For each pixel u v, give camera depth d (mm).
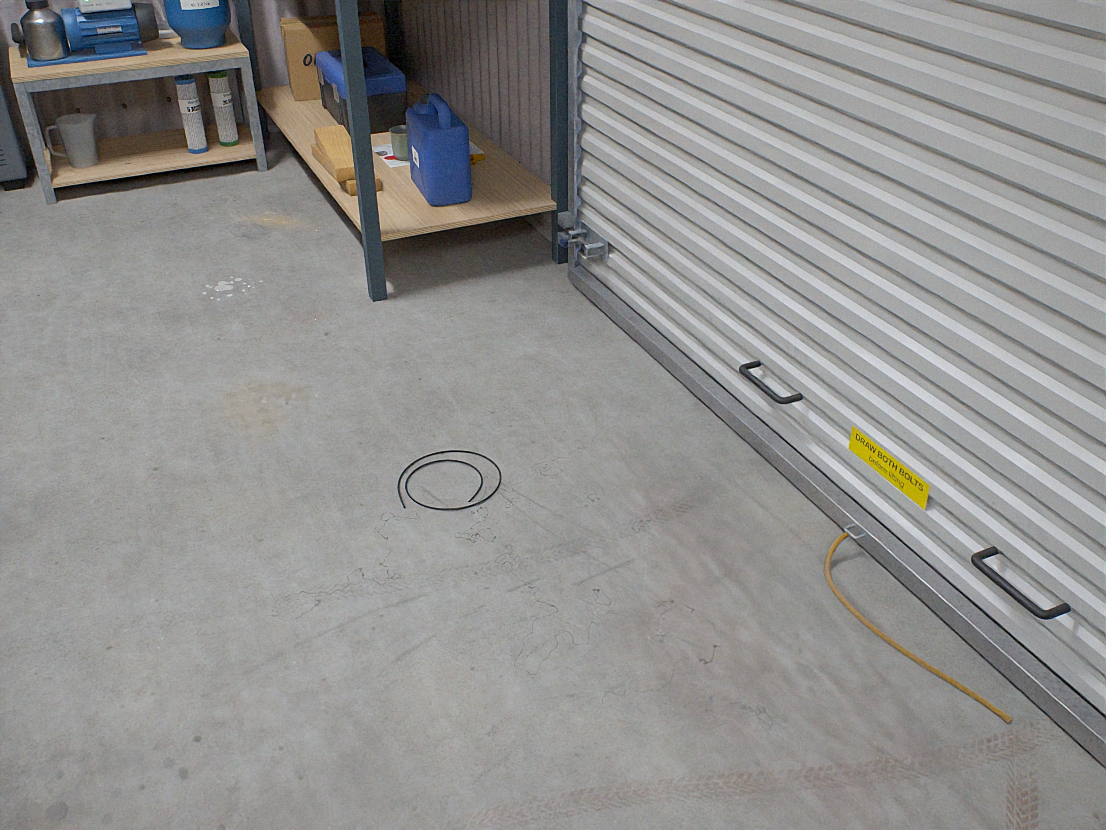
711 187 2129
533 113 2985
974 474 1635
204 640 1717
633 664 1663
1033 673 1572
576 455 2150
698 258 2263
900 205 1647
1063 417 1445
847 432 1922
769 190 1949
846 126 1729
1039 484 1513
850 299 1824
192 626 1744
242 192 3425
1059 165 1369
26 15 3197
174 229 3170
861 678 1634
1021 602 1527
